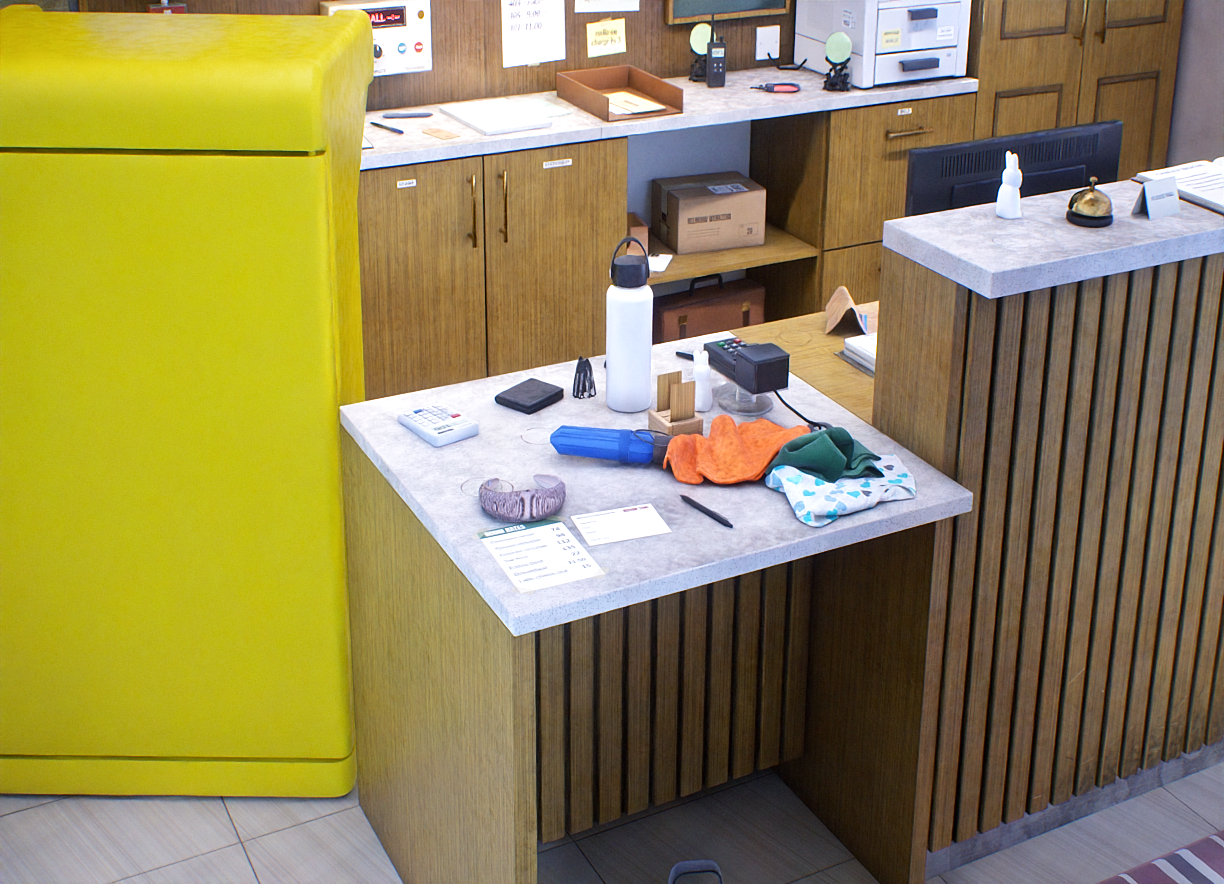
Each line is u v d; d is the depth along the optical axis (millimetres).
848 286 5072
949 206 3112
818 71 5114
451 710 2772
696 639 3170
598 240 4592
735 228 4971
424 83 4664
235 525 3232
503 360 4552
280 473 3199
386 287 4319
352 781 3437
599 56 4909
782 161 5109
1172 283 2995
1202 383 3113
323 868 3233
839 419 3114
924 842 3108
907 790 3080
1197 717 3402
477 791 2707
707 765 3281
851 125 4904
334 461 3203
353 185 3461
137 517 3226
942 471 2911
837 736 3281
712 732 3259
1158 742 3362
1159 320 3006
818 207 4962
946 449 2891
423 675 2888
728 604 3185
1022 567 3015
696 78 5000
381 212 4252
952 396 2855
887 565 3037
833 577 3212
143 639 3306
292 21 3403
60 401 3154
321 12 4443
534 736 2537
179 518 3227
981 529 2942
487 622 2550
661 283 5255
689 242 4925
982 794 3151
